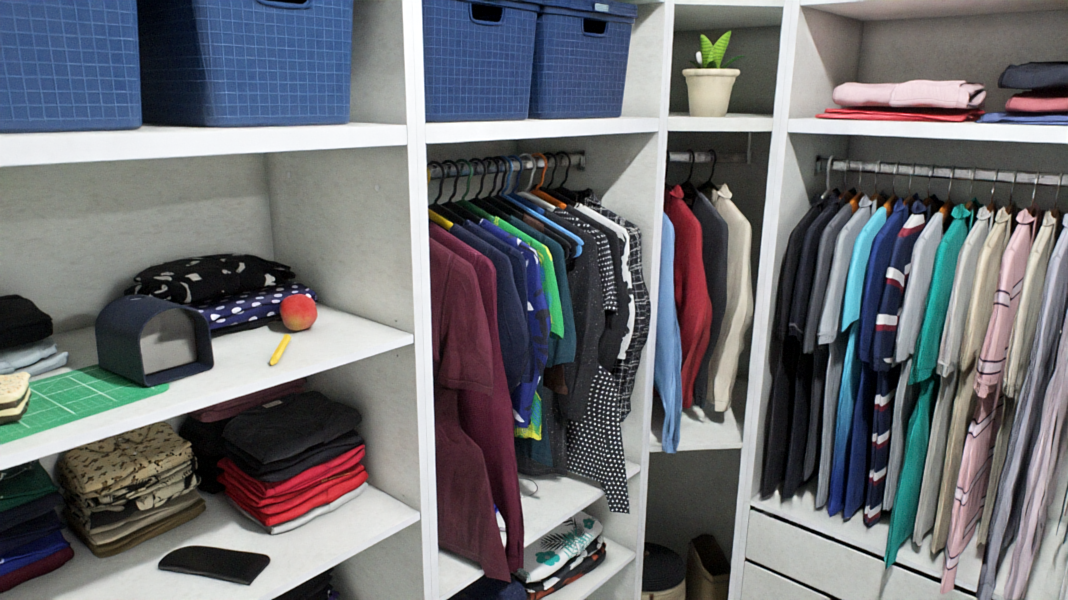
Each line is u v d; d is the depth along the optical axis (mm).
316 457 1278
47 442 838
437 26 1175
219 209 1389
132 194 1268
